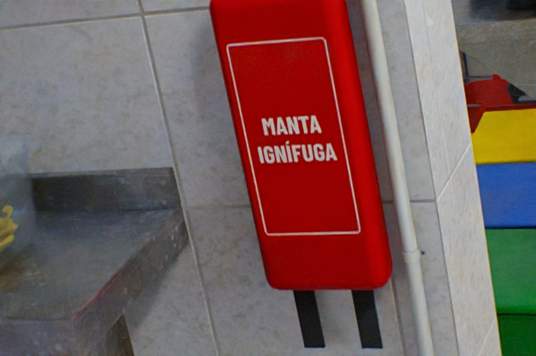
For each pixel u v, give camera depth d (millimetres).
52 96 1410
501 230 3095
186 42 1332
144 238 1342
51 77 1401
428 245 1330
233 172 1372
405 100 1278
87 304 1230
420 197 1313
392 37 1258
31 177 1446
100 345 1462
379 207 1306
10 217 1377
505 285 2849
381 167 1314
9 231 1371
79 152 1426
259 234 1342
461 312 1378
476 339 1429
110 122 1398
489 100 5027
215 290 1437
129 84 1373
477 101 4759
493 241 3051
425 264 1340
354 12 1260
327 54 1237
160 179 1391
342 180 1284
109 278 1271
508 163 3464
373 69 1257
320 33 1231
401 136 1294
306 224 1317
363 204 1289
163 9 1326
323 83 1250
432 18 1320
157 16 1332
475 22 2572
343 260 1319
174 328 1475
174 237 1389
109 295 1265
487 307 1474
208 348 1470
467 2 2706
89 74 1384
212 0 1261
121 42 1357
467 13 2636
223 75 1287
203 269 1431
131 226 1376
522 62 2683
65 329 1211
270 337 1437
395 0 1242
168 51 1343
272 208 1322
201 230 1413
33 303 1250
